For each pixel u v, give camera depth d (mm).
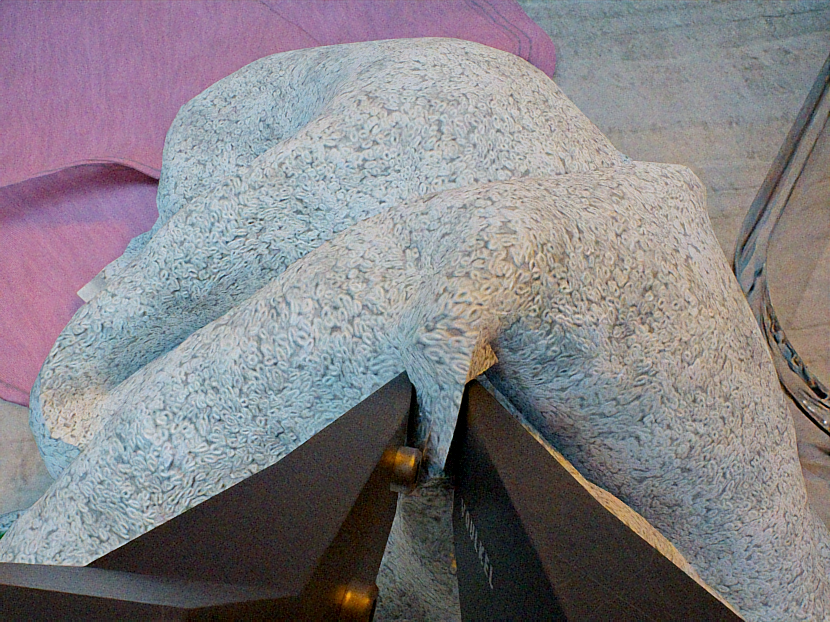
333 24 271
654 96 258
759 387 125
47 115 247
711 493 124
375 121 139
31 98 251
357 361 107
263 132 184
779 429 130
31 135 243
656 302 111
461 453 95
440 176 136
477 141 138
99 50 252
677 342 113
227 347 112
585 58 267
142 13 255
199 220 137
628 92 259
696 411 118
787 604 134
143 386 120
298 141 139
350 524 64
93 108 248
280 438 116
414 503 99
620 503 121
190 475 115
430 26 263
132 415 117
